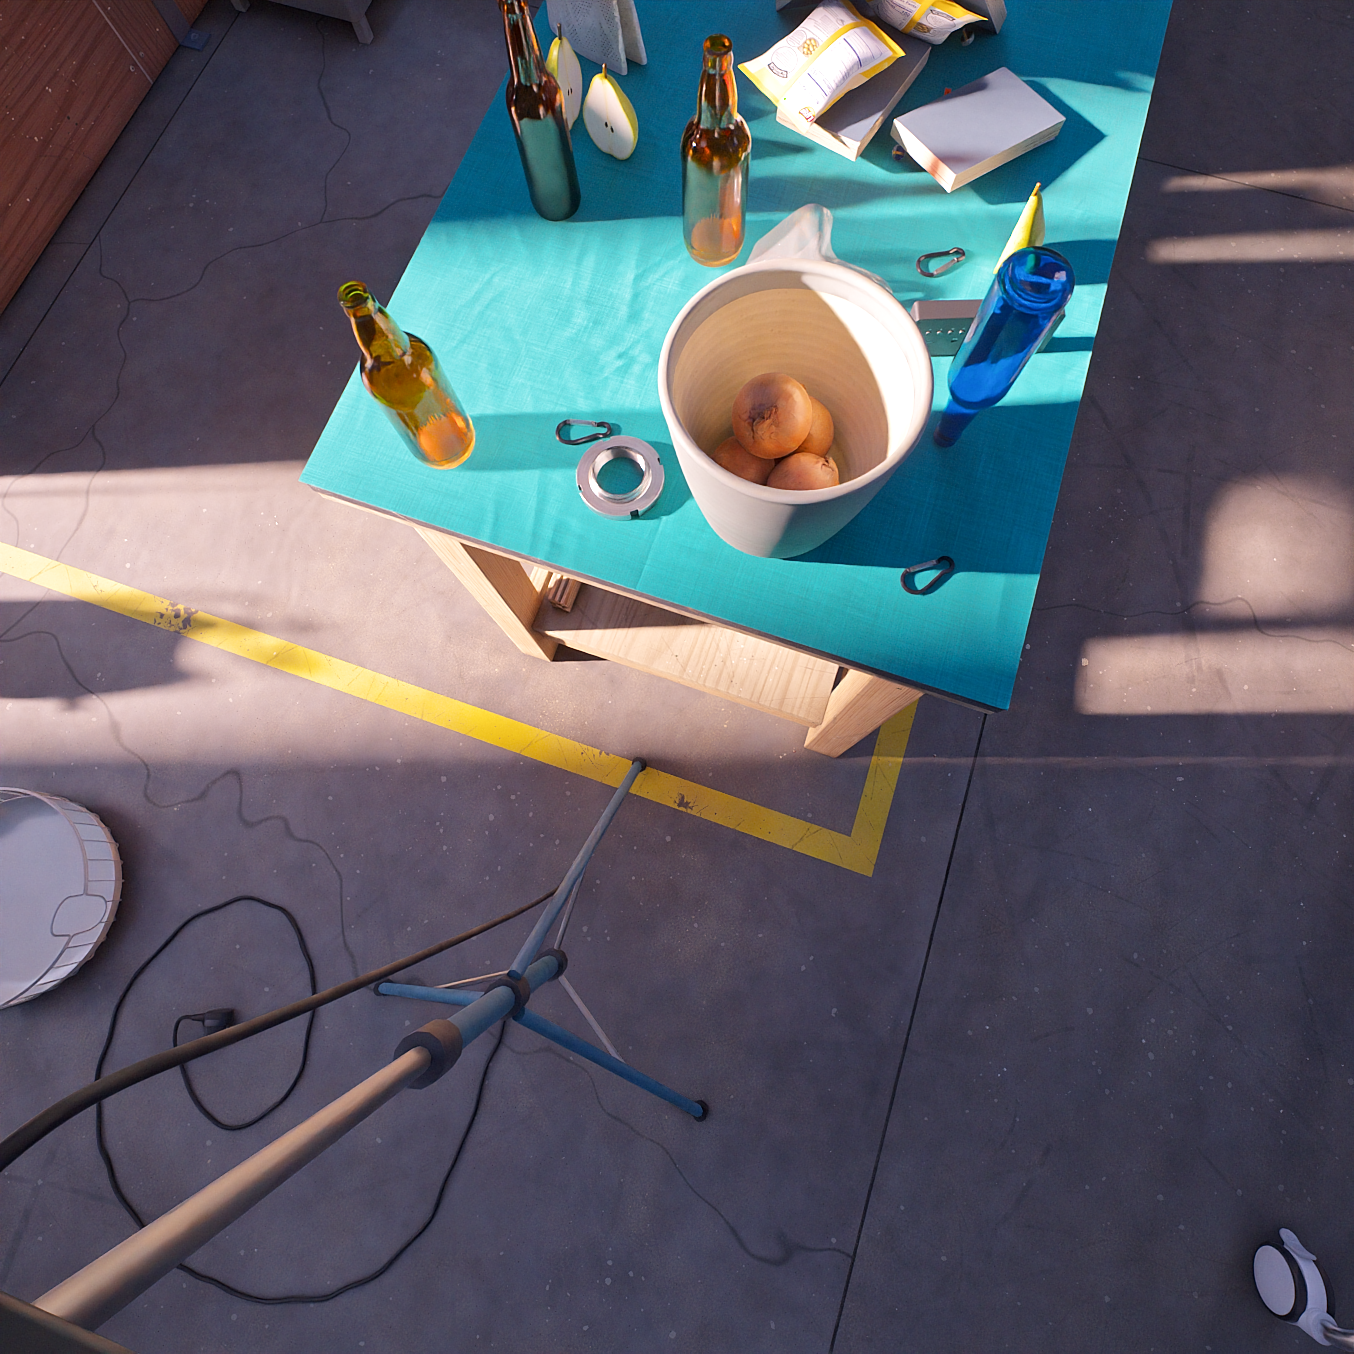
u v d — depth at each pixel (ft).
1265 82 6.412
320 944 4.765
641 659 4.459
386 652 5.249
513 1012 2.979
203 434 5.710
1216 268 5.943
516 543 2.598
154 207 6.261
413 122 6.447
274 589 5.381
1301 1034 4.540
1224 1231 4.287
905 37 2.979
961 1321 4.199
